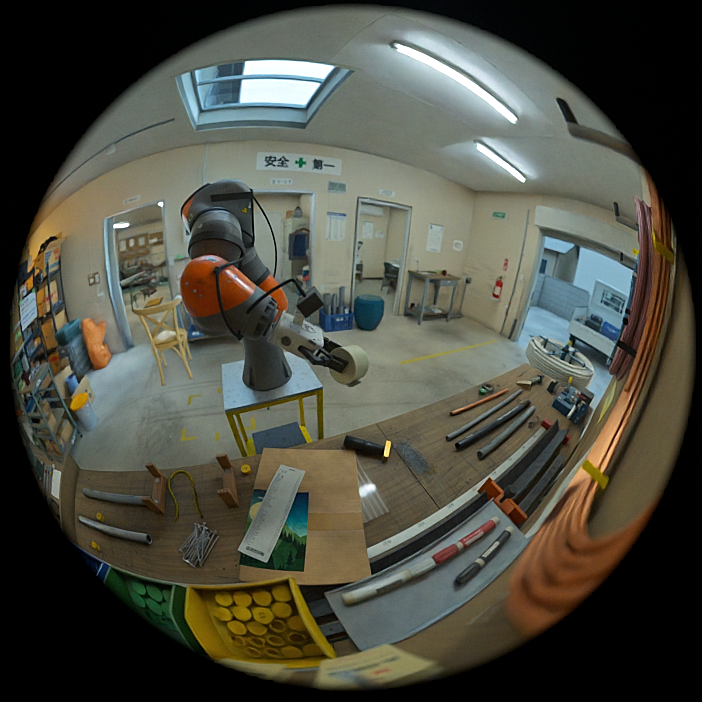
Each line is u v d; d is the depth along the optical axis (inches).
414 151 95.32
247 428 67.08
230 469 20.30
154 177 66.48
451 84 31.40
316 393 39.71
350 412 78.49
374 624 5.78
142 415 61.72
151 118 27.65
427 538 15.59
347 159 105.32
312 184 105.84
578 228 78.17
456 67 22.00
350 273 140.93
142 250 240.94
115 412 58.37
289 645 3.90
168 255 90.22
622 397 5.97
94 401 58.45
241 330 16.09
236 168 85.50
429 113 53.09
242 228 23.87
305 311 16.94
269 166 91.89
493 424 28.77
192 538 13.08
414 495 20.71
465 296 184.78
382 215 256.20
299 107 66.97
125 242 218.89
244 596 6.11
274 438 50.63
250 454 49.64
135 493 14.71
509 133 48.25
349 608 6.75
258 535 15.39
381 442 27.22
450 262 171.32
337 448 25.93
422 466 23.80
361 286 253.09
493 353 127.40
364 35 14.54
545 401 34.71
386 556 14.02
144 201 70.07
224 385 37.09
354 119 65.97
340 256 132.93
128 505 12.96
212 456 55.31
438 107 47.32
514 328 146.26
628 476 2.73
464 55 15.03
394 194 126.58
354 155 105.39
